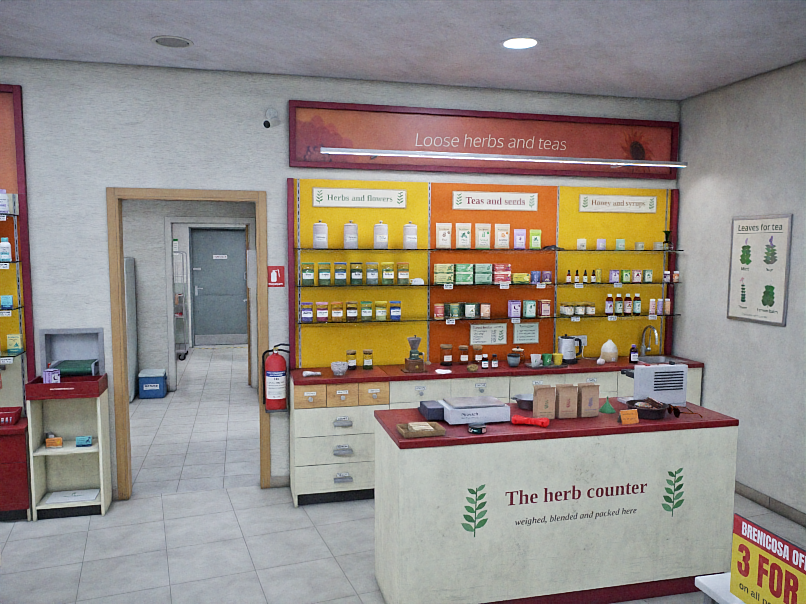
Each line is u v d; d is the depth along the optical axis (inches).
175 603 131.35
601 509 128.79
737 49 158.34
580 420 132.73
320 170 188.86
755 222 183.03
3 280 172.62
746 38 150.00
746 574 67.39
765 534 64.82
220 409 286.87
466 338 203.36
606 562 130.24
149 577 141.57
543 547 126.59
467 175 199.31
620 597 132.56
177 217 314.11
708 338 202.98
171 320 318.04
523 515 124.90
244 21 140.38
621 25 141.66
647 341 218.51
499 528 123.98
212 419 270.32
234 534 162.86
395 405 182.51
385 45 156.64
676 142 212.69
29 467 169.73
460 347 197.89
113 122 174.90
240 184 184.06
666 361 215.18
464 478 121.29
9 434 165.55
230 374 364.82
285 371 187.19
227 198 183.15
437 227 191.34
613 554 130.45
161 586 137.87
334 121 187.67
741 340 189.58
